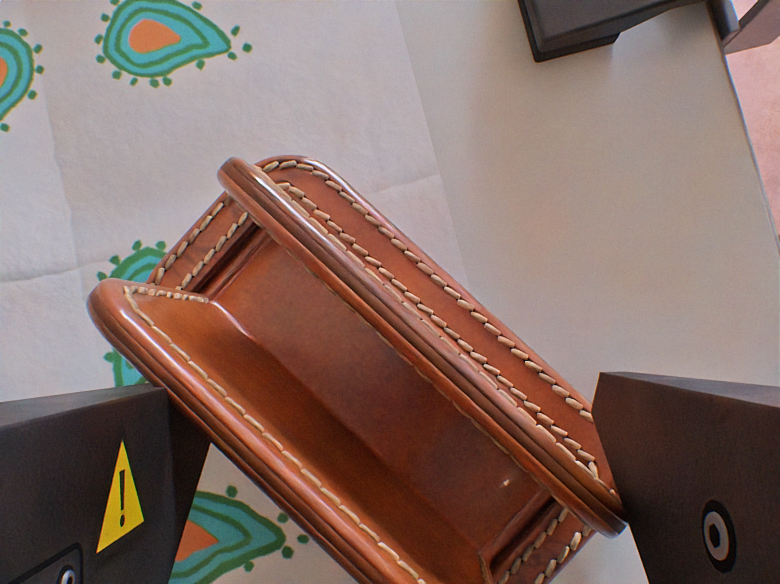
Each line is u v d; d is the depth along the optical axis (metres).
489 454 0.153
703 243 0.164
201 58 0.172
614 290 0.165
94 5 0.173
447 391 0.105
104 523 0.079
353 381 0.156
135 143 0.171
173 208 0.171
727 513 0.073
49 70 0.175
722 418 0.075
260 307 0.158
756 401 0.069
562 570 0.162
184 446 0.109
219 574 0.165
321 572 0.164
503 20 0.170
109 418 0.081
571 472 0.102
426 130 0.168
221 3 0.173
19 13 0.176
